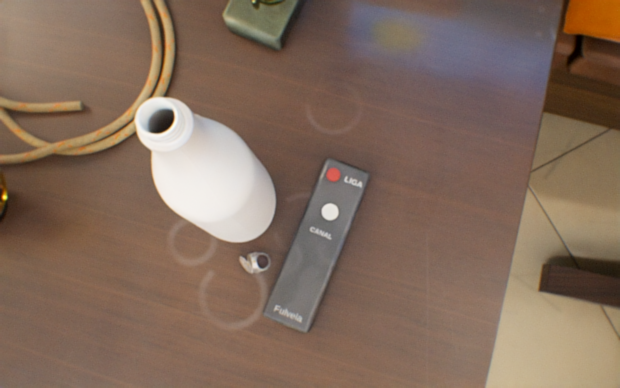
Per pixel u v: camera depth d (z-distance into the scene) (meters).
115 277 0.462
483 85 0.491
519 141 0.481
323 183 0.458
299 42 0.499
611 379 1.160
